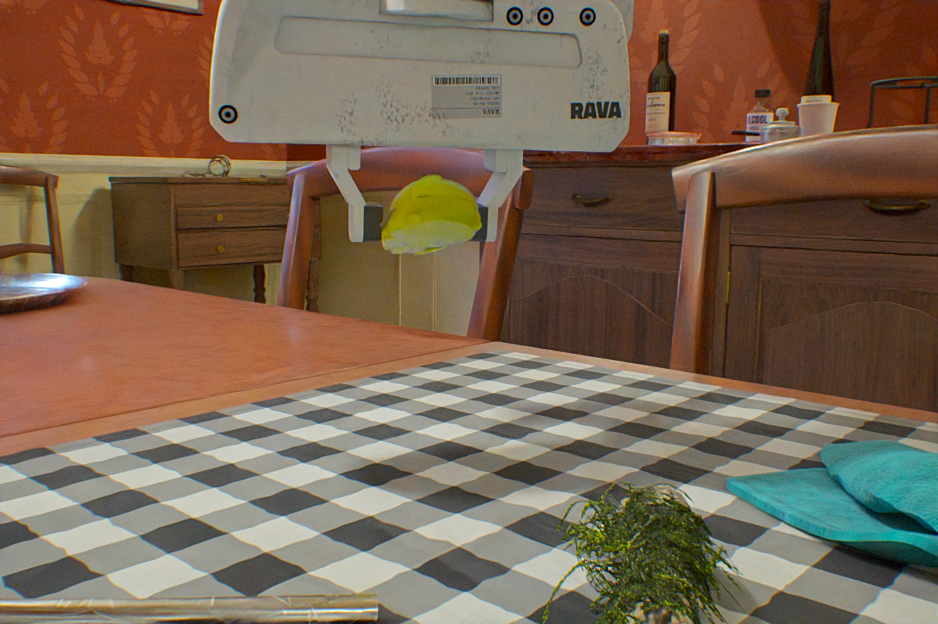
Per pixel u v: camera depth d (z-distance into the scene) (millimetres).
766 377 1846
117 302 1035
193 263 2936
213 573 319
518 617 287
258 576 316
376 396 585
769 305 1829
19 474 424
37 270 3023
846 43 2191
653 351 2021
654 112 2304
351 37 395
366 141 406
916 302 1639
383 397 582
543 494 401
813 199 778
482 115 415
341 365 688
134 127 3228
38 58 2954
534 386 618
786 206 1778
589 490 404
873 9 2142
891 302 1667
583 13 416
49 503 387
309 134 398
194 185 2922
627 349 2067
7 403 563
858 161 752
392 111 405
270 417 531
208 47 3416
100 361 696
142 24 3210
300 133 397
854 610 295
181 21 3322
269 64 387
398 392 597
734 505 390
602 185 2062
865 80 2171
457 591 305
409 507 385
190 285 3464
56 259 2921
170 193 2861
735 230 1855
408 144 412
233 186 3033
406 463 445
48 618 242
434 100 408
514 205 997
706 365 816
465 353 741
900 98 2122
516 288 2275
